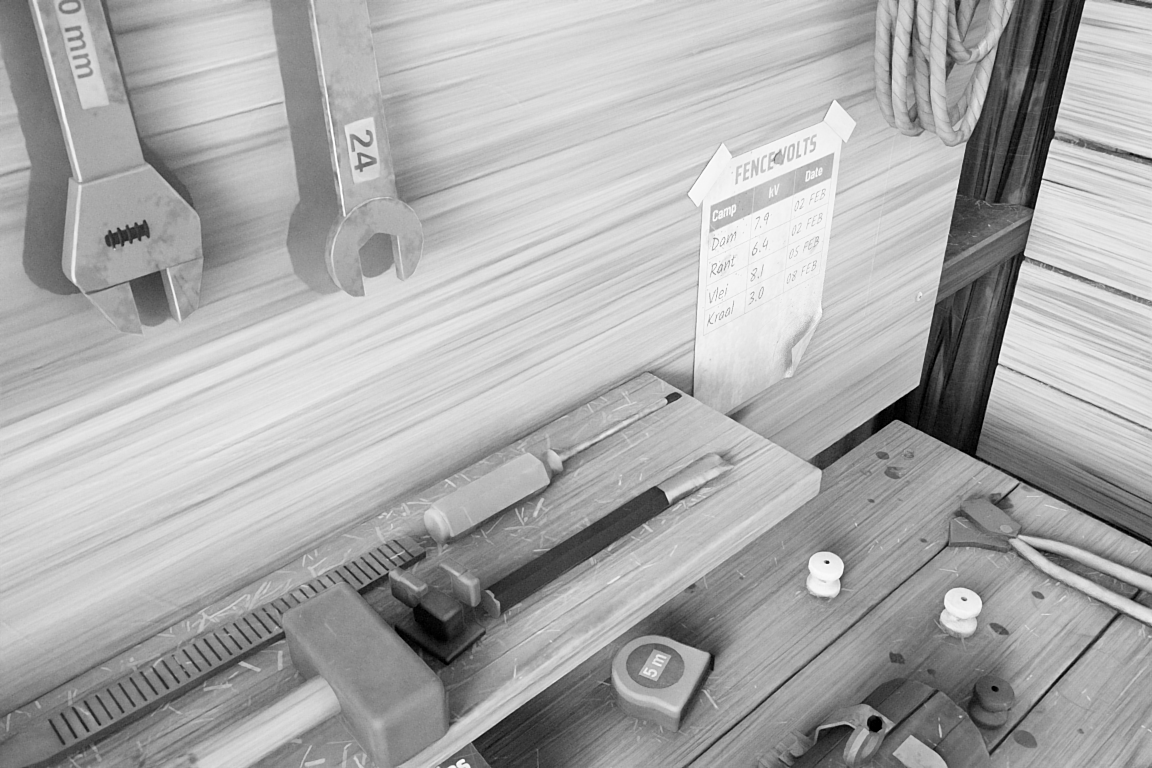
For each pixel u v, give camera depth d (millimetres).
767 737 864
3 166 461
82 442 539
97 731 545
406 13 564
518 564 660
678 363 866
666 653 895
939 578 1010
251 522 633
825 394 1061
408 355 664
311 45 533
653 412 773
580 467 739
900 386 1172
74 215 467
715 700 895
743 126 797
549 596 638
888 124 934
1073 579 989
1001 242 1252
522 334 726
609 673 921
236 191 540
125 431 552
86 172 463
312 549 676
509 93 633
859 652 937
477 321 692
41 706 575
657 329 828
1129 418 1283
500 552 670
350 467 669
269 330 587
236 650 592
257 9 509
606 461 744
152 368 548
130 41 475
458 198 640
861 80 878
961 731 740
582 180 705
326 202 576
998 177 1291
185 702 576
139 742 555
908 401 1526
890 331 1101
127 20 471
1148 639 945
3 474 517
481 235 664
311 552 672
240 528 630
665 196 769
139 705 558
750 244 865
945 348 1438
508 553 669
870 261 1012
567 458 727
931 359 1459
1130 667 919
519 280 703
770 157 835
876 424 1619
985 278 1366
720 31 737
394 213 574
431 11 574
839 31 830
